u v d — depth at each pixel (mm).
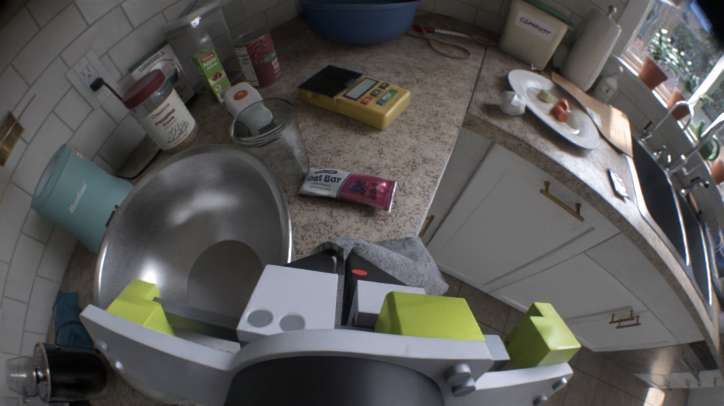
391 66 403
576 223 410
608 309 548
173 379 51
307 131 344
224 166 224
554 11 256
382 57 417
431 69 399
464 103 360
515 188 457
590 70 325
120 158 355
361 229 288
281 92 386
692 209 267
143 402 224
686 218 309
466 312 54
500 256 727
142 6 177
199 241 283
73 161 173
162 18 238
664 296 290
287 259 161
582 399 878
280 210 177
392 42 446
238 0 354
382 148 326
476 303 1132
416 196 299
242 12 394
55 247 257
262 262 276
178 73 325
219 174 239
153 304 61
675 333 300
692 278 204
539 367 55
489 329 1085
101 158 309
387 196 289
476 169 496
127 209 198
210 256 283
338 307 190
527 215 501
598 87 379
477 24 511
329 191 289
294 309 59
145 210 222
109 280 183
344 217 294
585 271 506
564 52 391
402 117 347
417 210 293
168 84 322
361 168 316
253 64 337
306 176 307
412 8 320
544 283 697
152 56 260
